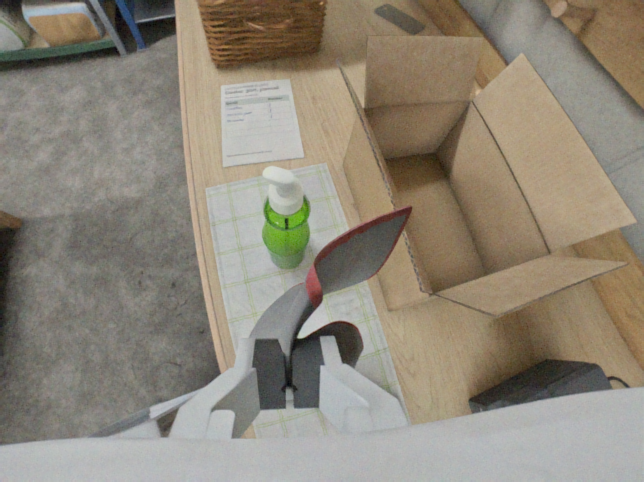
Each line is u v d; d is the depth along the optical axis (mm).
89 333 1181
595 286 505
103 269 1290
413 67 381
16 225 1287
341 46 674
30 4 1463
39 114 1571
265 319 169
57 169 1450
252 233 484
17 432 1021
